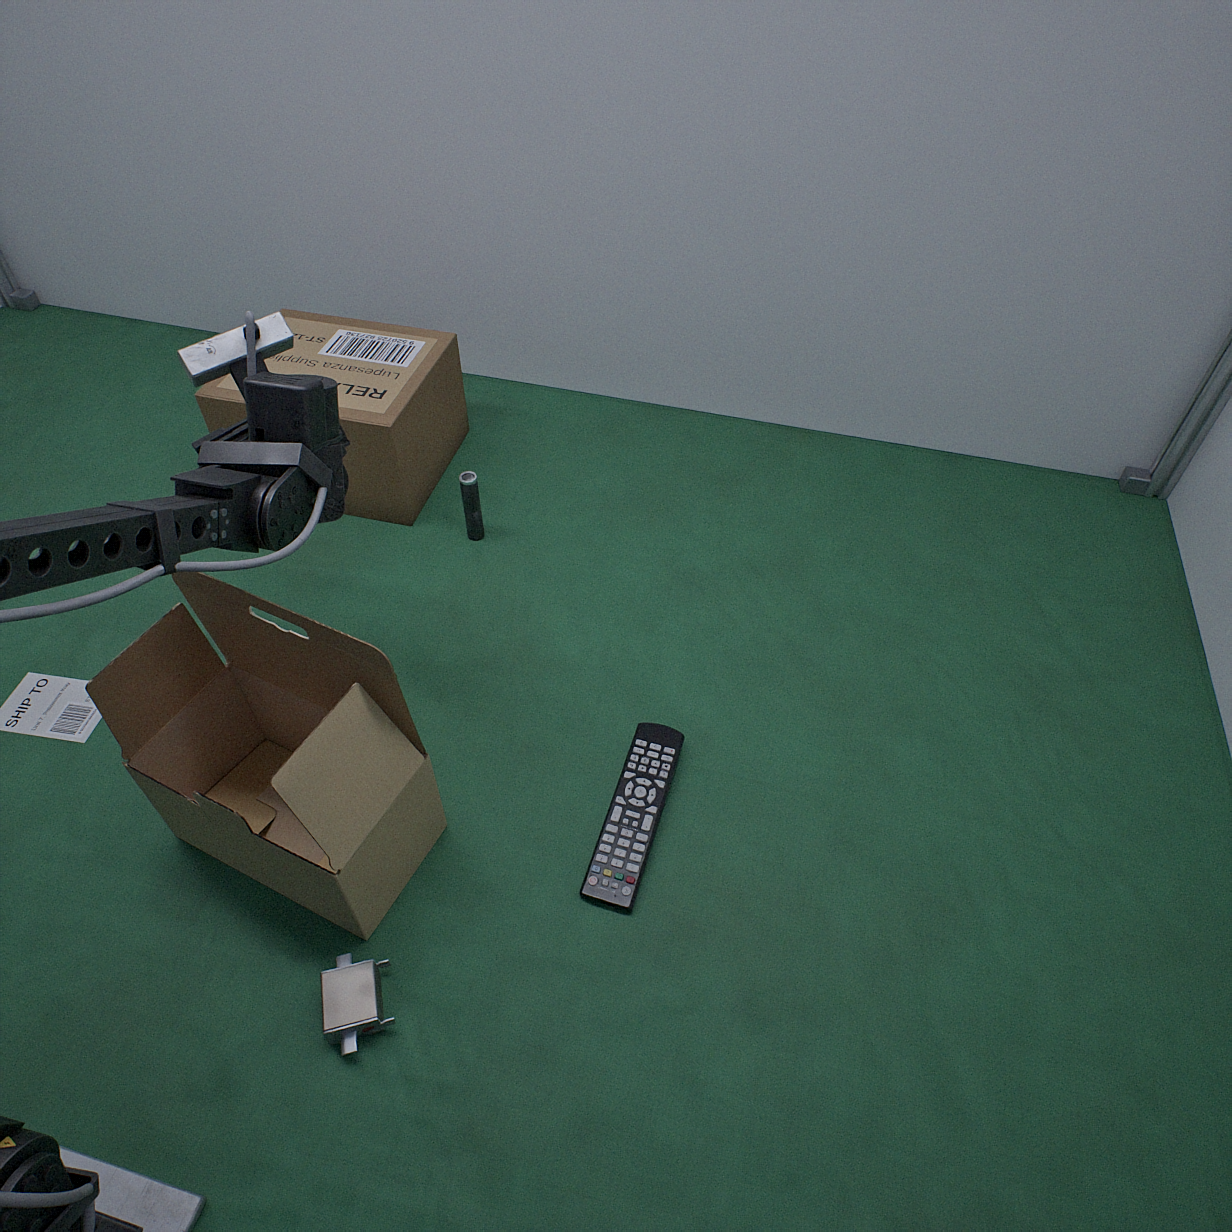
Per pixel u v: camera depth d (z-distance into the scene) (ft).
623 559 3.643
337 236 4.197
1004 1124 2.244
